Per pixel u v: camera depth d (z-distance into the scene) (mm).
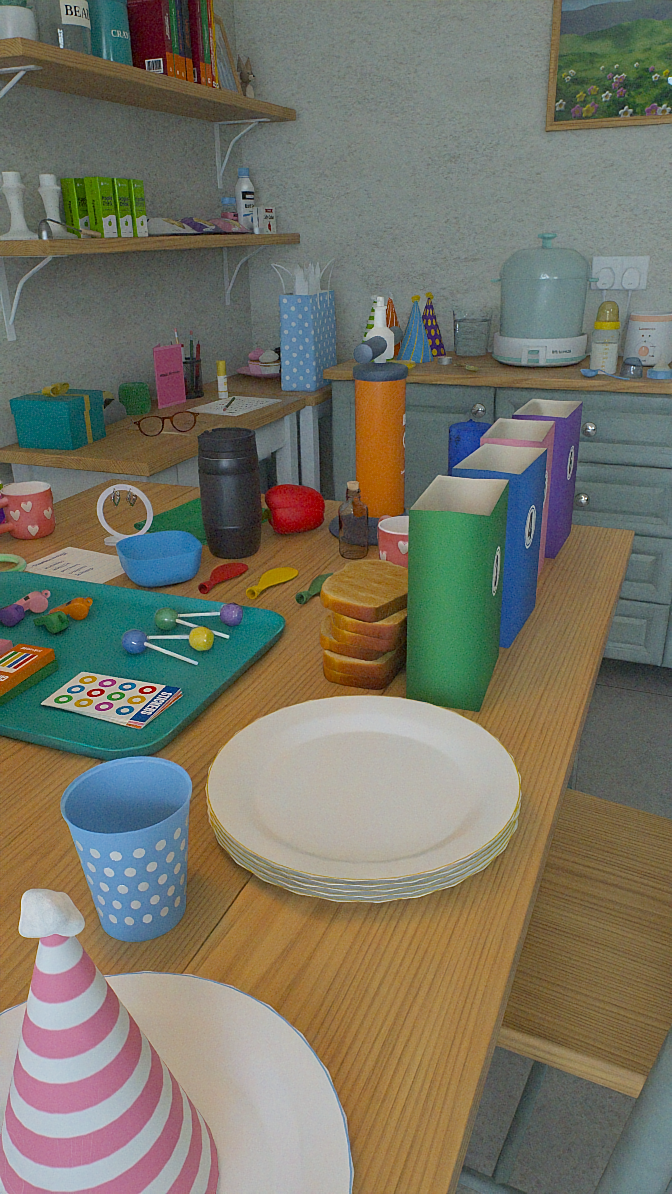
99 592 1030
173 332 2365
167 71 1886
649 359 2148
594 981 858
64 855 605
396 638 782
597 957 886
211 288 2514
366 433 1166
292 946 524
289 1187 386
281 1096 423
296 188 2547
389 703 729
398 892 536
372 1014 477
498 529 762
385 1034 465
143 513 1348
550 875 999
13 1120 345
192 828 630
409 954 516
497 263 2409
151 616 975
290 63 2423
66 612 964
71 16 1649
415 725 707
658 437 2000
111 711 771
